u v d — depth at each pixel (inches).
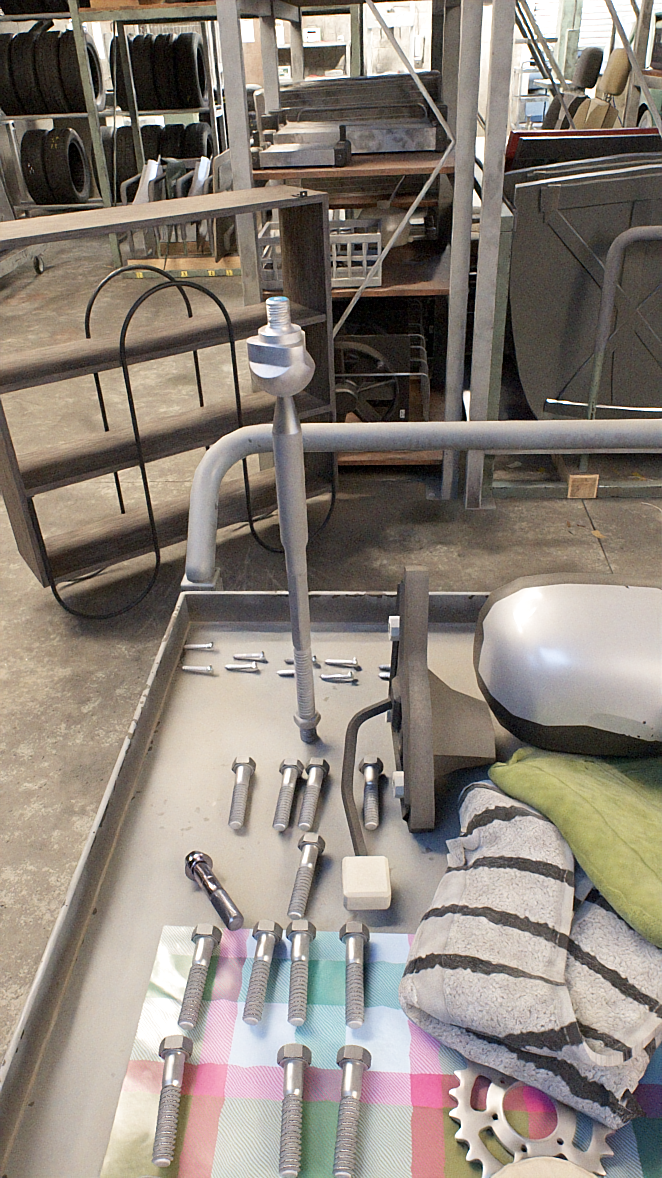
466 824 18.98
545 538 97.69
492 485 105.46
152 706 23.32
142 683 78.15
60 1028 16.25
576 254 94.20
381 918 18.01
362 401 108.69
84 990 16.89
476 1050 14.98
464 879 17.61
